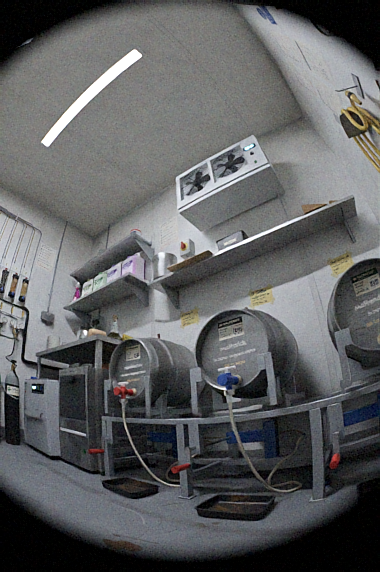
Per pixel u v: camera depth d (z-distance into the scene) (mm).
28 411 1563
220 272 1803
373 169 890
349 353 727
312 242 1451
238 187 1620
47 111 1617
